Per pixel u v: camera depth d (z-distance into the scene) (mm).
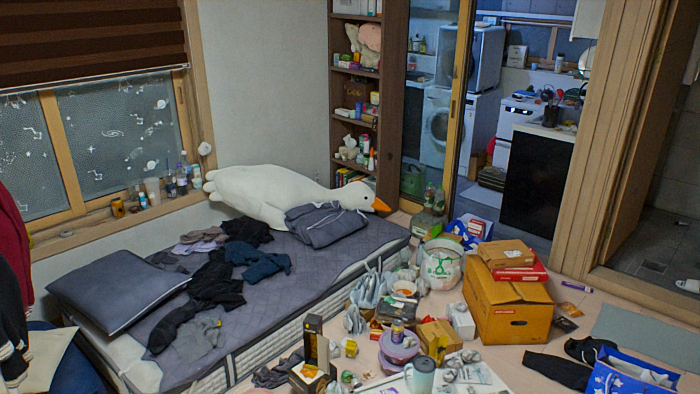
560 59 4510
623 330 2850
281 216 3299
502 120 4539
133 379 2159
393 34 3454
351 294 2878
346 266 2970
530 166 3705
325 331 2822
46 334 2298
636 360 2080
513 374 2536
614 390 2056
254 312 2555
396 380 2144
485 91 4728
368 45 3609
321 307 2819
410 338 2453
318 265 2966
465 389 2102
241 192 3223
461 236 3494
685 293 3206
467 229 3595
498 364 2599
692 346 2733
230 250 2958
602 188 2987
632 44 2628
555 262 3368
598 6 3044
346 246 3171
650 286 3114
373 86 3914
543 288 2730
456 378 2148
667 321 2932
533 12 4622
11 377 1698
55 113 2573
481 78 4558
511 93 4910
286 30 3441
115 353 2285
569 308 3010
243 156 3492
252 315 2533
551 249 3367
